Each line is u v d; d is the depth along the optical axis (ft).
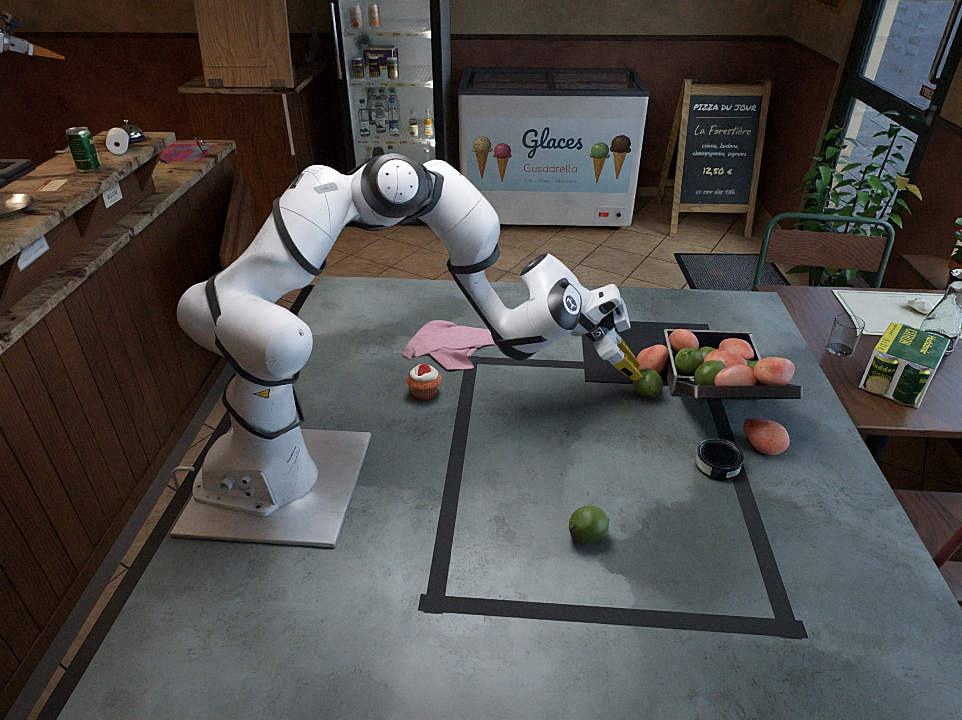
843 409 4.742
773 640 3.275
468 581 3.564
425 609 3.424
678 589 3.518
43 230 5.399
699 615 3.389
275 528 3.822
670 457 4.344
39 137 15.504
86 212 6.289
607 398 4.857
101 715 2.988
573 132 12.802
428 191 3.686
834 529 3.846
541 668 3.161
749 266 12.702
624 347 4.761
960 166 8.201
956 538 4.301
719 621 3.361
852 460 4.315
